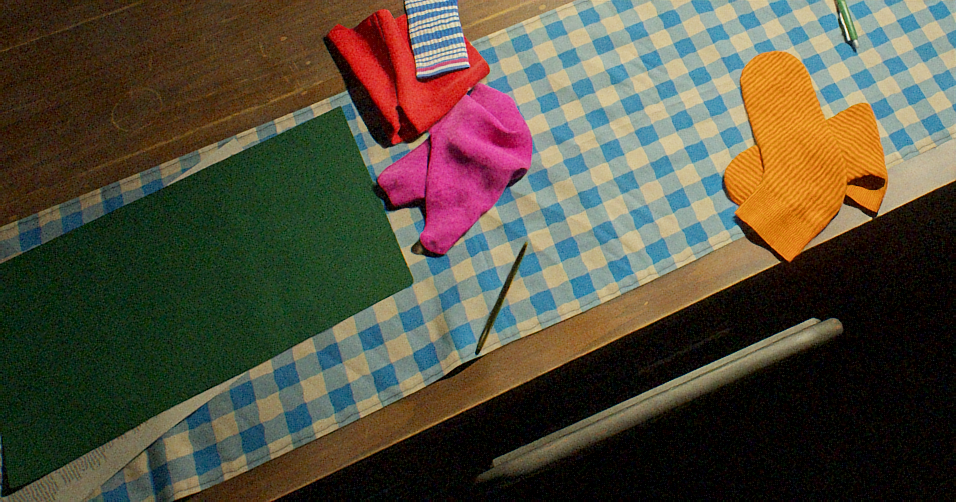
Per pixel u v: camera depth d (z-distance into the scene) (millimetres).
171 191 1159
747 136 1194
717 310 1156
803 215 1138
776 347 1008
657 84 1229
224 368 1059
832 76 1235
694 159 1180
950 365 1819
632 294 1101
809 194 1145
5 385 1051
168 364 1060
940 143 1190
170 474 1002
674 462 1738
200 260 1118
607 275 1110
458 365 1052
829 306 1873
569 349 1071
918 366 1818
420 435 1033
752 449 1748
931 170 1174
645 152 1184
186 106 1216
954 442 1754
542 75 1235
